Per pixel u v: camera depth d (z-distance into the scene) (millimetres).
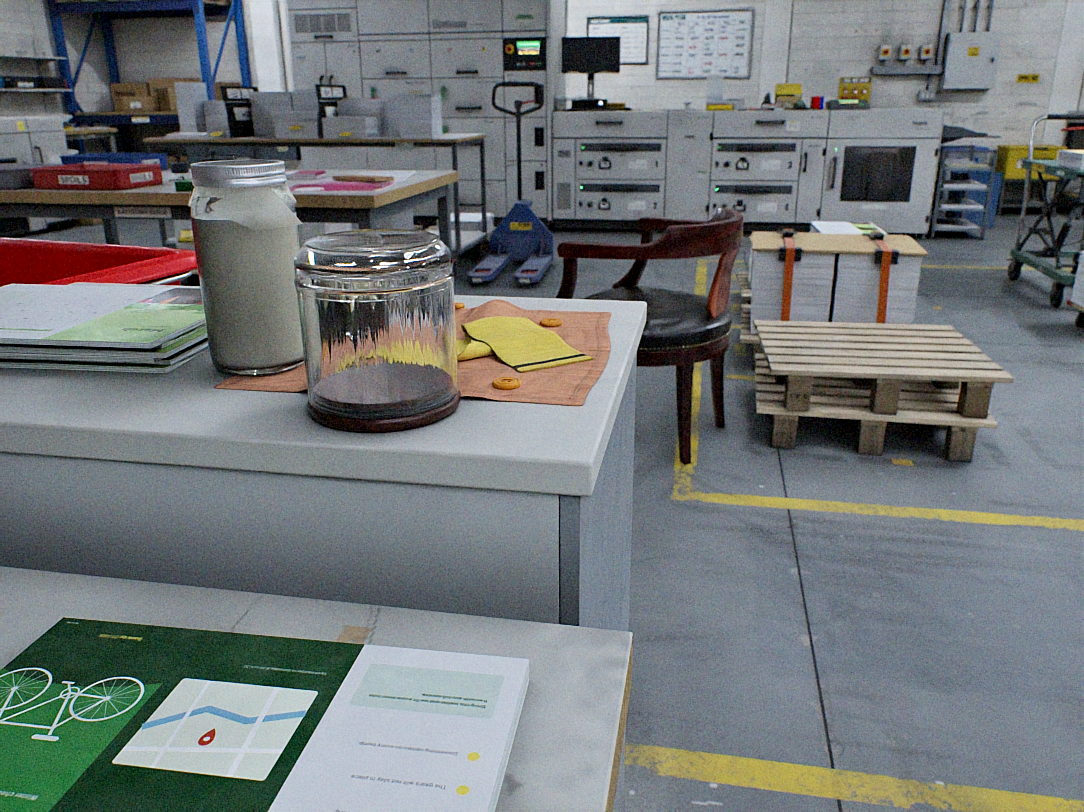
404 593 613
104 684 477
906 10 8259
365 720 448
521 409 642
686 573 2137
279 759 422
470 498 577
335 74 7455
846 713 1649
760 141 6995
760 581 2099
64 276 1469
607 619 801
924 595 2034
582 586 599
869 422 2790
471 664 491
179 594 590
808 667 1782
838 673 1763
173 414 638
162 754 426
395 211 2825
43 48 8979
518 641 536
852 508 2462
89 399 672
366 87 7442
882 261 3516
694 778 1494
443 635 543
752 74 8699
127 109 9163
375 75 7393
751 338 3670
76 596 589
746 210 7194
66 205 2794
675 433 3023
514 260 6255
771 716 1643
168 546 639
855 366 2811
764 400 2939
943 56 8325
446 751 426
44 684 478
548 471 555
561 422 616
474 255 6274
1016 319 4500
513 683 475
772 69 8644
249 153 7840
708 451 2868
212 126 5706
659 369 3732
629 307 949
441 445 577
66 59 9088
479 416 629
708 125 7030
